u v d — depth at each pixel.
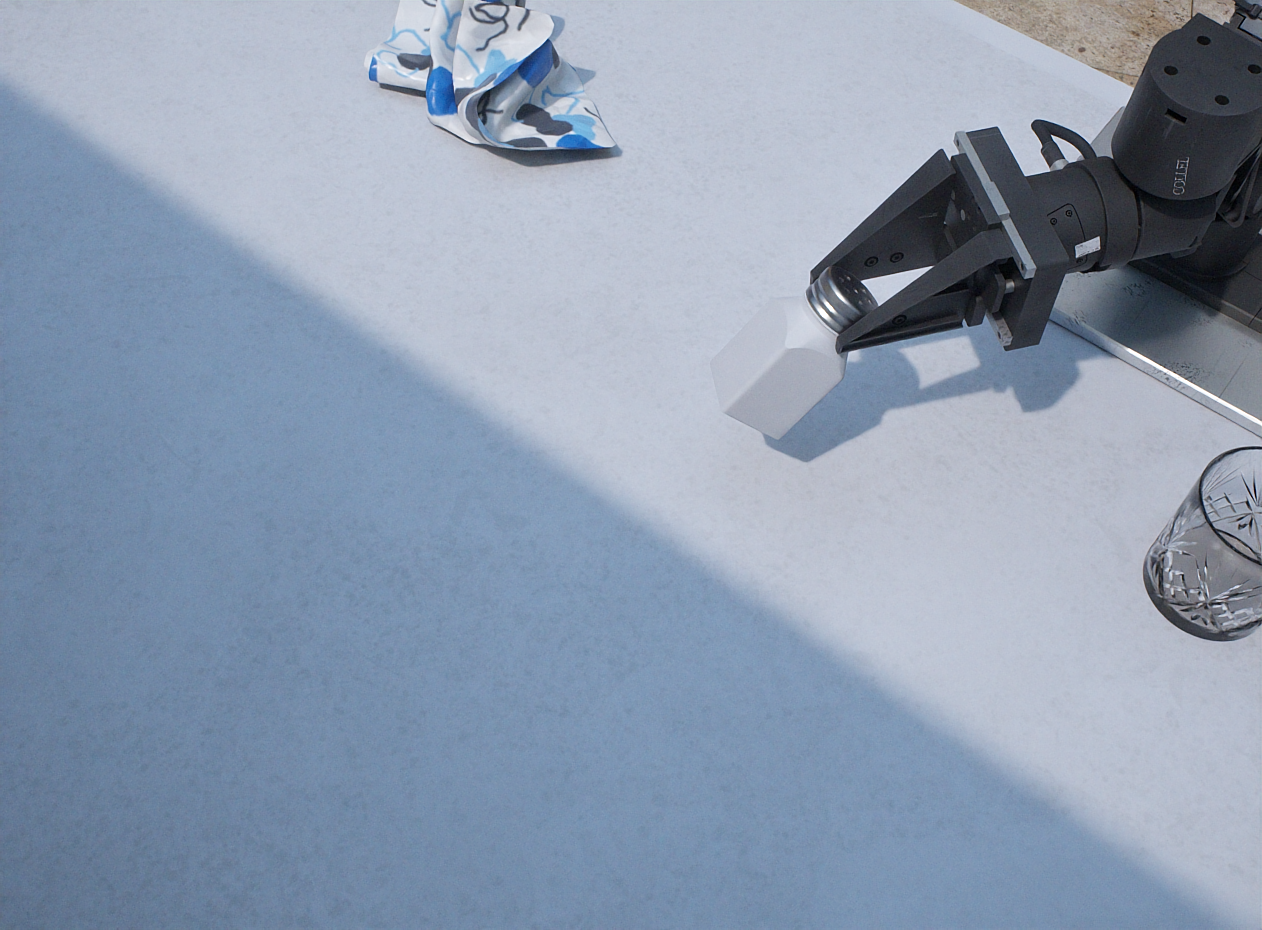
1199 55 0.636
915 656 0.762
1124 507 0.823
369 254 0.913
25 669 0.739
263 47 1.024
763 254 0.926
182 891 0.677
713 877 0.690
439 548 0.790
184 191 0.939
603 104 1.002
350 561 0.783
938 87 1.026
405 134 0.978
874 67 1.036
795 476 0.826
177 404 0.840
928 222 0.717
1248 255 0.903
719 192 0.957
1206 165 0.645
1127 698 0.753
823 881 0.691
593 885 0.685
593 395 0.855
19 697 0.730
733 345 0.756
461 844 0.695
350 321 0.881
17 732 0.719
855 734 0.735
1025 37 1.066
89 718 0.725
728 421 0.847
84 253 0.905
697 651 0.759
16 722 0.722
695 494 0.817
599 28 1.049
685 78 1.021
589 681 0.747
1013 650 0.767
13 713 0.725
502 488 0.814
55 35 1.023
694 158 0.975
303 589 0.772
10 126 0.968
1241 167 0.712
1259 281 0.898
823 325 0.713
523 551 0.791
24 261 0.899
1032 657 0.765
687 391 0.859
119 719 0.725
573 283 0.905
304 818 0.699
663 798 0.712
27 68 1.002
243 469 0.815
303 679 0.742
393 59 0.984
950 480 0.829
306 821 0.698
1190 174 0.650
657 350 0.877
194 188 0.941
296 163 0.958
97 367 0.853
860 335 0.704
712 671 0.753
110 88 0.993
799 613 0.775
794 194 0.958
